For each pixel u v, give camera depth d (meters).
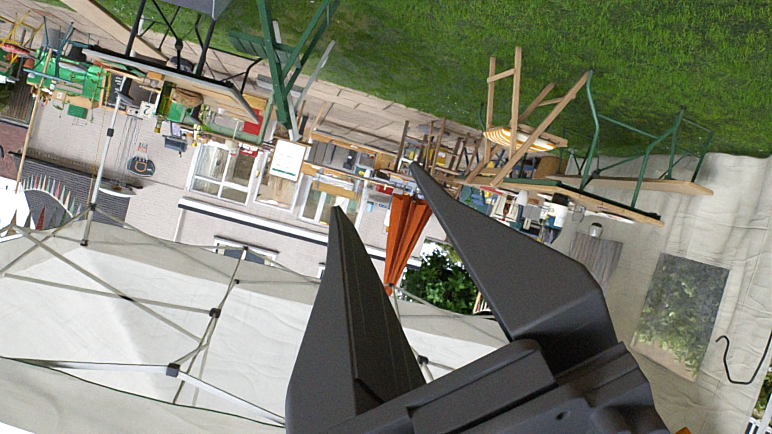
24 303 3.098
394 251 6.759
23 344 2.745
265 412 1.940
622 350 0.094
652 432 0.088
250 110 3.383
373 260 14.106
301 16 3.296
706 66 2.187
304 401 0.114
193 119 3.257
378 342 0.137
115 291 3.233
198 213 13.213
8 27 7.457
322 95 6.562
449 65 3.555
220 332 4.248
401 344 0.157
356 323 0.128
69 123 12.441
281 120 2.507
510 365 0.097
